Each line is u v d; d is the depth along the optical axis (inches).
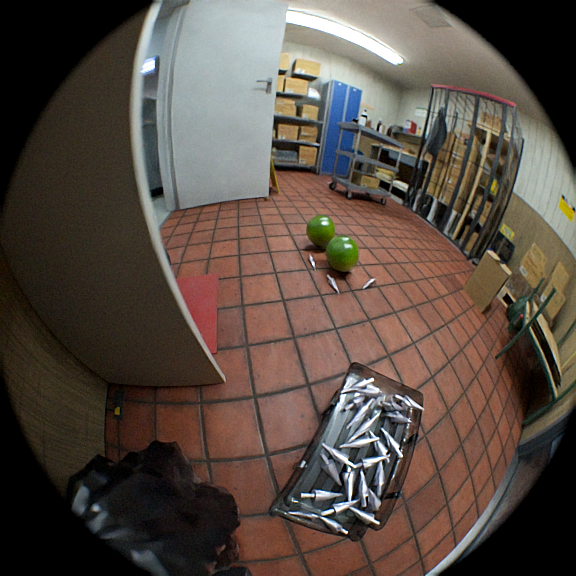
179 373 13.77
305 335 23.26
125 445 8.57
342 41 35.56
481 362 20.04
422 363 20.87
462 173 45.36
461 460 8.98
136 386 14.10
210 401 15.73
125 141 2.74
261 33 15.75
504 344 22.76
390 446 11.18
